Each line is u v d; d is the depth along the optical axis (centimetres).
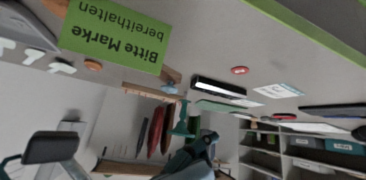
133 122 215.5
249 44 18.2
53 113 89.7
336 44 17.6
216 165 246.1
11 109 59.0
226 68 25.7
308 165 164.7
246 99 42.8
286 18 14.6
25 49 33.8
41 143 7.8
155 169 191.8
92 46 14.9
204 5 13.7
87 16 14.6
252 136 288.3
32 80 65.9
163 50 17.1
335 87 25.6
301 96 32.9
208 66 26.1
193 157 14.7
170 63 27.7
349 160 156.3
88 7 14.6
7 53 39.3
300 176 194.1
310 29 16.0
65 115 105.7
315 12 17.9
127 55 15.9
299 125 68.3
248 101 44.4
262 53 19.6
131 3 15.0
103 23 15.0
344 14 21.9
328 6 20.3
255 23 14.8
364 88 24.2
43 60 39.9
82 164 179.8
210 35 17.8
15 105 60.4
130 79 43.6
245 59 21.8
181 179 12.1
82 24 14.5
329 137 151.6
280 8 14.8
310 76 23.4
